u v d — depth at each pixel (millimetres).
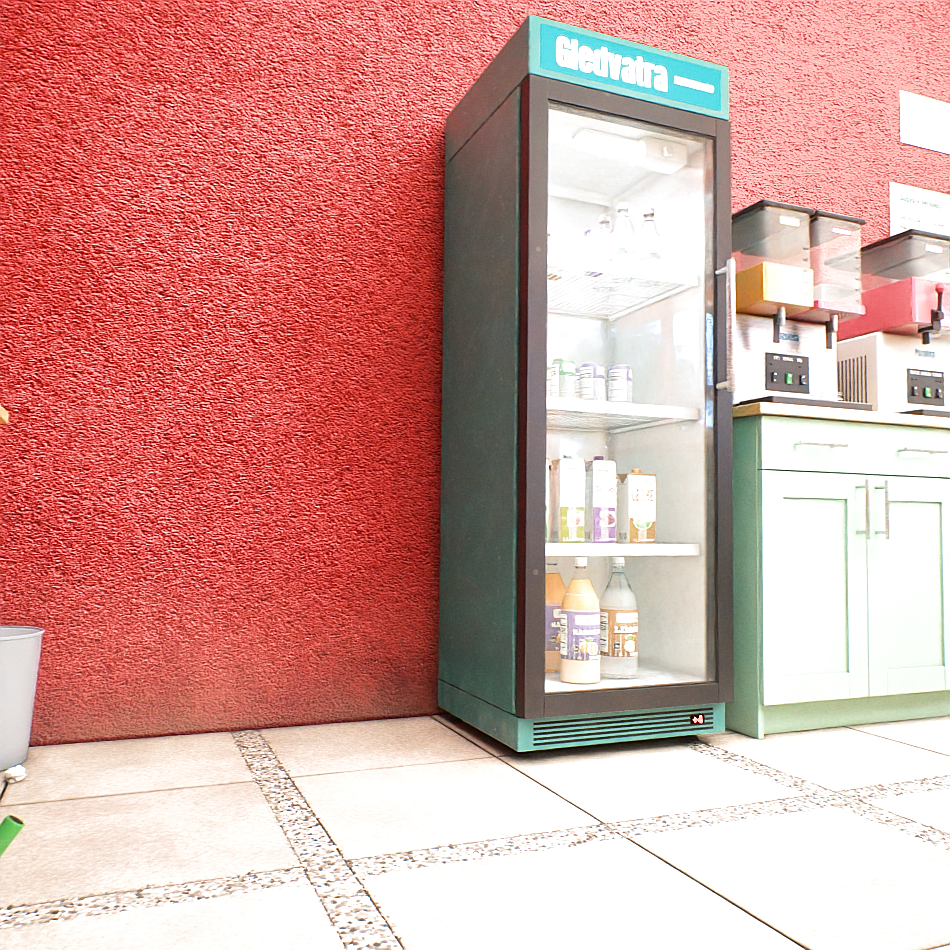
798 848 1488
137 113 2268
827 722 2409
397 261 2529
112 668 2183
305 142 2439
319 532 2403
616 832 1568
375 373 2487
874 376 2729
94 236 2214
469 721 2264
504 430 2114
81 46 2223
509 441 2084
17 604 2108
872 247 2765
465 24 2649
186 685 2250
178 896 1270
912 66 3395
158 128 2287
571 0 2801
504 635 2076
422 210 2566
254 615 2325
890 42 3354
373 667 2445
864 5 3309
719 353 2221
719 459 2205
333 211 2461
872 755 2116
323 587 2400
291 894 1277
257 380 2356
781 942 1147
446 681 2431
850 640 2377
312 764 1981
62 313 2176
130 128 2259
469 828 1567
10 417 2121
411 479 2514
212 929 1164
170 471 2259
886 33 3348
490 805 1699
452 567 2414
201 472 2289
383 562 2470
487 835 1532
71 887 1294
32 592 2122
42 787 1783
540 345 2021
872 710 2475
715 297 2229
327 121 2466
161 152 2287
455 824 1587
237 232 2354
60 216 2185
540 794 1773
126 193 2248
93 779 1843
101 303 2213
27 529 2124
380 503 2475
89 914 1206
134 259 2248
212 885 1310
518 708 1992
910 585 2485
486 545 2195
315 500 2403
